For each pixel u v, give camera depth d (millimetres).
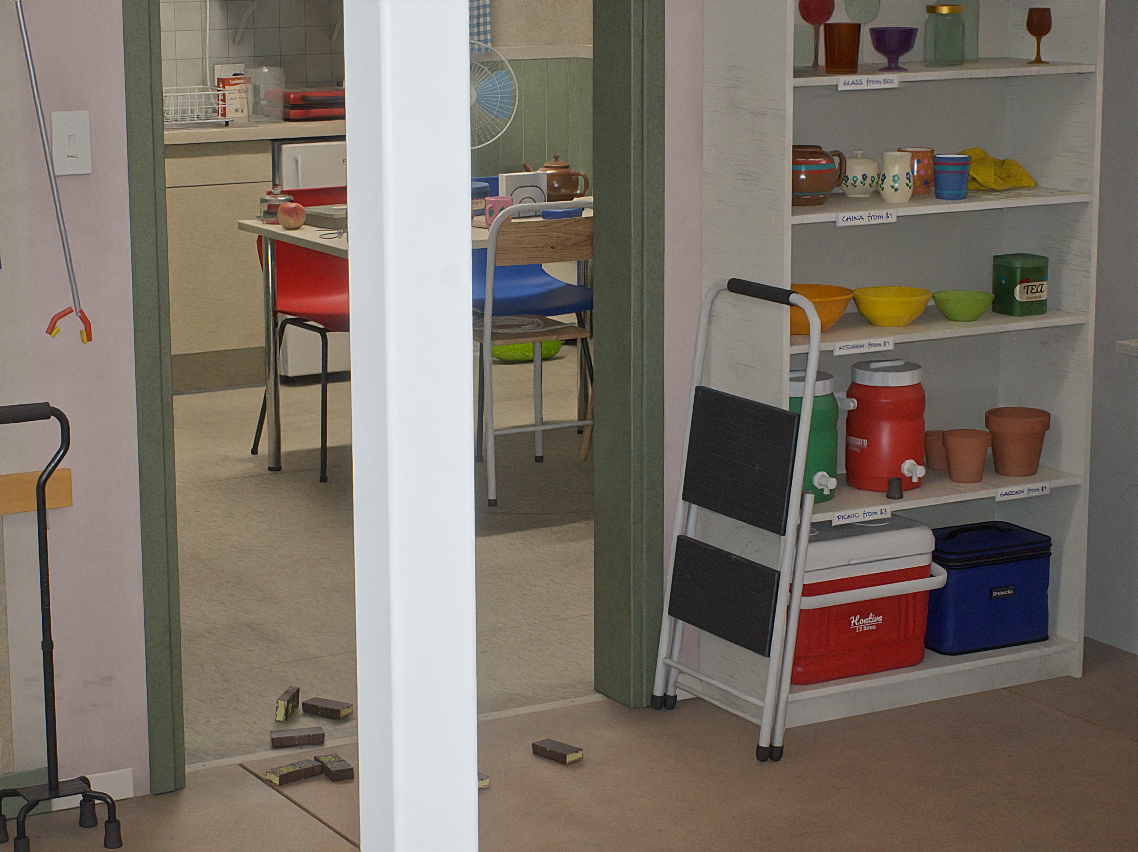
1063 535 5902
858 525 5699
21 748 5036
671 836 4942
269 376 7974
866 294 5709
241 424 8725
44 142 4795
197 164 9054
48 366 4936
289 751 5429
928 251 5884
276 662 6057
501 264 7472
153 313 5003
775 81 5302
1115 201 5997
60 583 5019
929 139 5834
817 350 5229
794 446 5271
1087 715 5647
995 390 6043
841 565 5563
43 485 4781
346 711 5644
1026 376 5957
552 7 10273
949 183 5586
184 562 6953
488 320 7509
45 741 5057
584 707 5717
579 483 7848
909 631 5696
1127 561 6085
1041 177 5844
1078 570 5870
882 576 5627
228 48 9639
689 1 5484
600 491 5722
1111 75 5966
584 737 5516
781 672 5332
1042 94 5813
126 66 4900
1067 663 5925
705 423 5536
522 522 7373
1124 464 6060
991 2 5855
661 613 5684
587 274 8450
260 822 5024
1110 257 6030
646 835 4947
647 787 5210
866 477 5683
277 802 5133
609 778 5263
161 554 5093
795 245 5707
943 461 5879
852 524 5708
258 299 9248
